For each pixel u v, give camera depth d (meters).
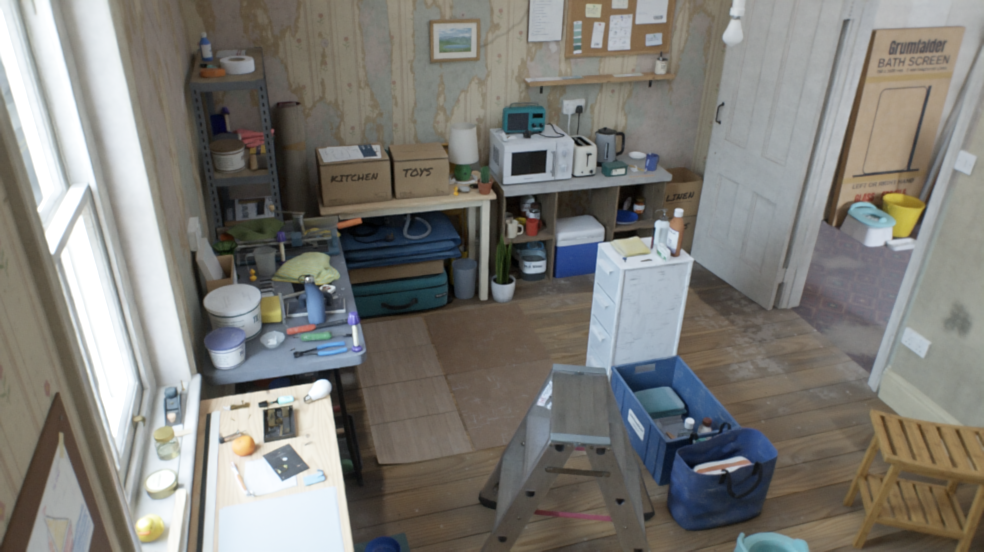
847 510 3.189
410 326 4.376
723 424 3.164
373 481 3.275
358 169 4.052
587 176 4.660
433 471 3.337
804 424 3.681
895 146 5.599
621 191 5.156
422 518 3.096
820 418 3.725
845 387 3.955
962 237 3.314
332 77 4.270
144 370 2.371
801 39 4.011
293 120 4.152
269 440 2.367
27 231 1.140
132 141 2.109
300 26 4.088
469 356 4.122
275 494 2.177
